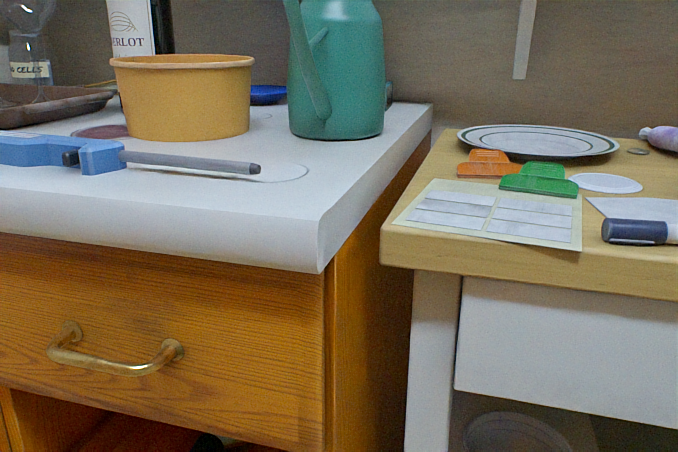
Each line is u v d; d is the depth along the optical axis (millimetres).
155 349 448
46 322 474
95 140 462
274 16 876
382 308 603
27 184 414
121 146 456
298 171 457
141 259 426
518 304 434
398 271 685
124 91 561
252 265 373
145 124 560
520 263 411
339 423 461
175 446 649
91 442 656
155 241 384
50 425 608
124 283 434
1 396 556
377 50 560
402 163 630
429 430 520
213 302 415
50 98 794
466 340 457
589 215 462
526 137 743
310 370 416
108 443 668
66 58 1009
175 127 555
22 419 569
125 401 478
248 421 445
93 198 392
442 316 477
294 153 519
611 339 422
